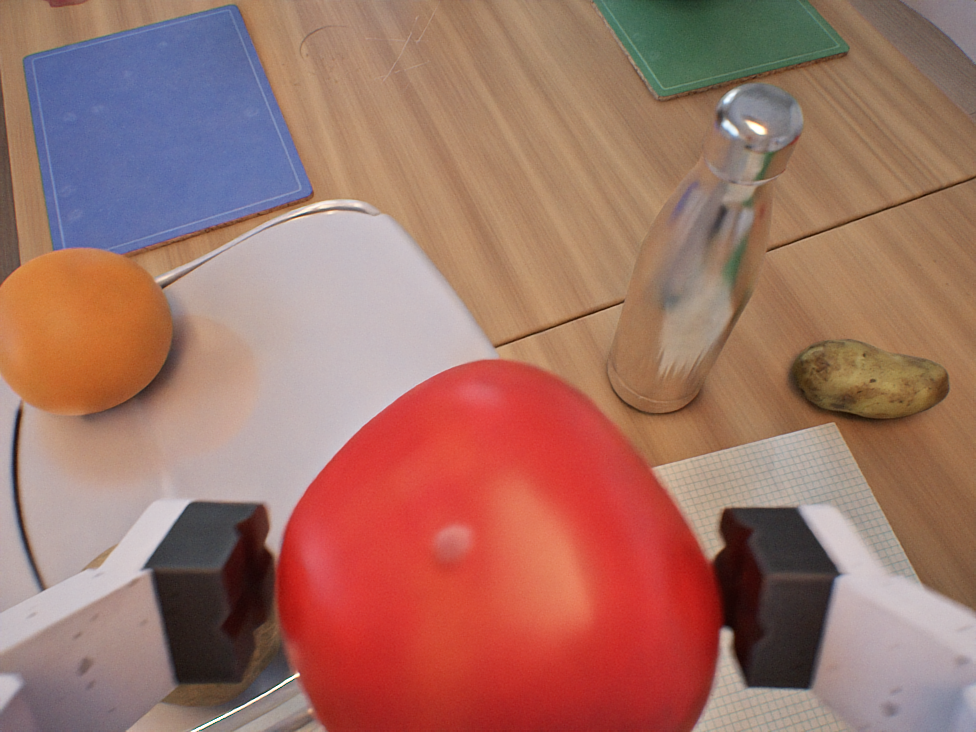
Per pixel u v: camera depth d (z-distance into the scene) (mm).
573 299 569
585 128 664
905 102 684
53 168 628
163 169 628
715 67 698
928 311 565
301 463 214
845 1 761
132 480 219
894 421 518
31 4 752
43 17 741
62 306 194
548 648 76
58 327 194
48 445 220
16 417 222
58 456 219
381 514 85
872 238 601
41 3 753
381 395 217
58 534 205
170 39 715
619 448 92
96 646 78
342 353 225
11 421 221
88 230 593
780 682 89
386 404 216
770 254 592
